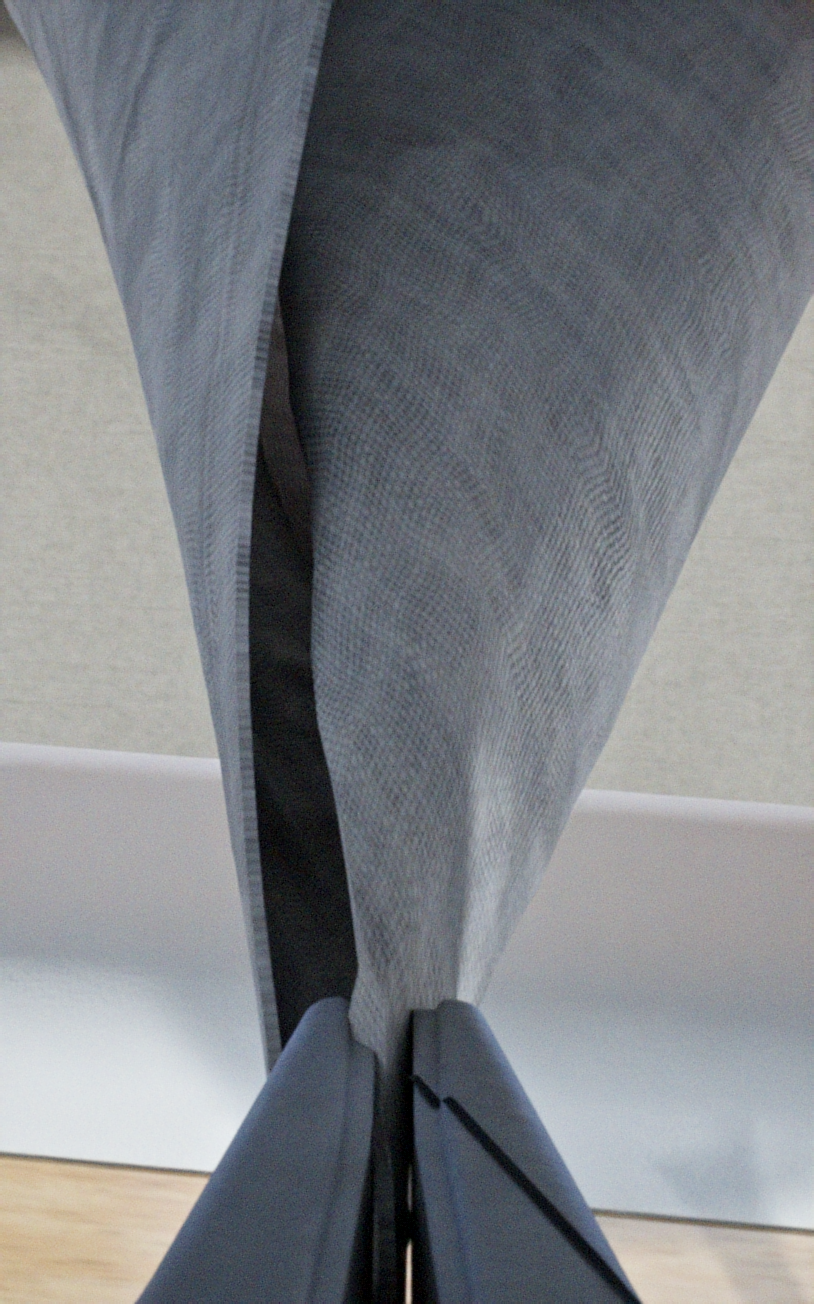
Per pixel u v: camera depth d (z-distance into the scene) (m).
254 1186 0.082
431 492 0.125
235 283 0.133
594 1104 0.205
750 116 0.189
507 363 0.139
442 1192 0.082
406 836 0.106
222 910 0.212
